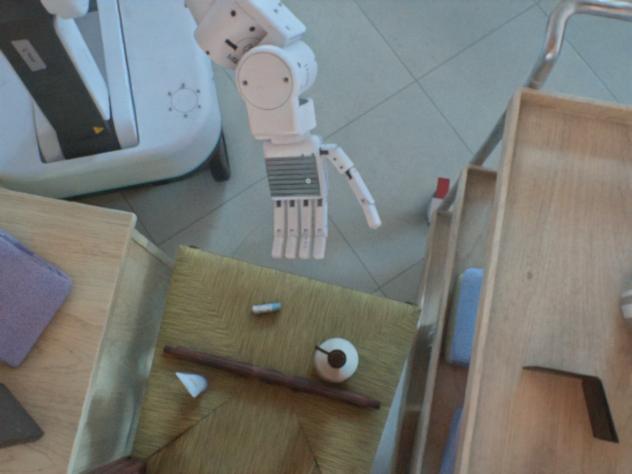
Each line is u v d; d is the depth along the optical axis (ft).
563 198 2.981
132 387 4.385
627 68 6.030
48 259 3.697
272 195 3.138
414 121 5.935
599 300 2.891
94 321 3.629
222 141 5.675
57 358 3.591
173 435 3.947
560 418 2.794
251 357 4.052
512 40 6.086
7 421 3.241
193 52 4.723
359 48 6.074
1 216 3.746
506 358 2.843
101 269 3.686
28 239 3.720
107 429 4.014
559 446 2.772
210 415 3.979
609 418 2.632
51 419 3.528
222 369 3.985
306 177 3.057
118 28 4.737
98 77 4.418
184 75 4.689
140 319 4.274
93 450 3.824
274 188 3.126
